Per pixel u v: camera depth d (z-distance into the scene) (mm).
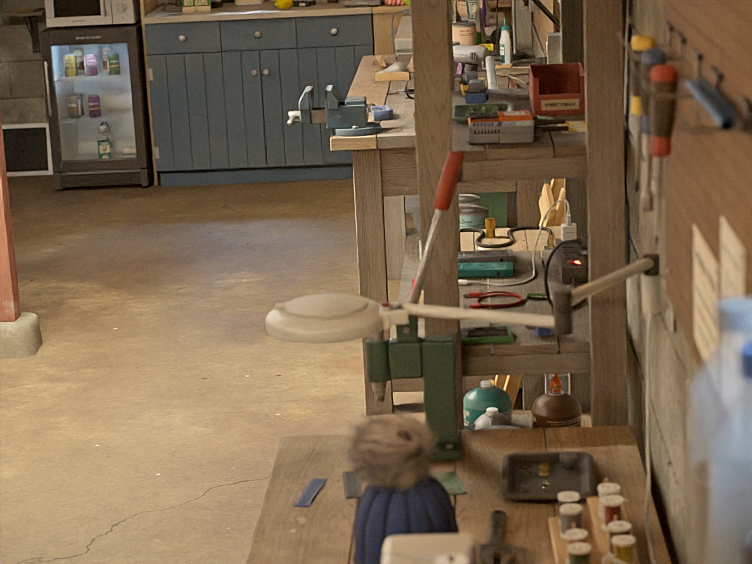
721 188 1858
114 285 7373
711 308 1961
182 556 4579
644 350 3072
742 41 1679
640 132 2295
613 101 3050
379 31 9061
